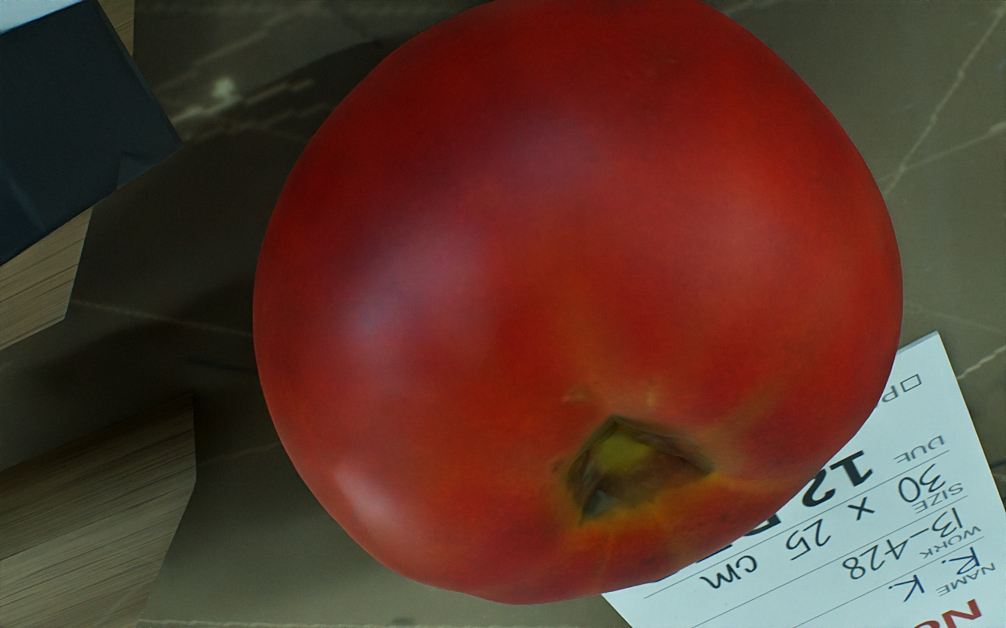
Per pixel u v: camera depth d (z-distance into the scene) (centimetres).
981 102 17.3
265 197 16.0
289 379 12.2
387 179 11.5
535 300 11.0
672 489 12.7
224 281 16.8
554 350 11.1
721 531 13.1
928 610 26.3
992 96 17.2
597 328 11.1
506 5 12.4
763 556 23.6
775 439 12.0
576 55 11.4
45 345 16.9
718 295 10.9
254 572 21.1
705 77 11.3
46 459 18.2
